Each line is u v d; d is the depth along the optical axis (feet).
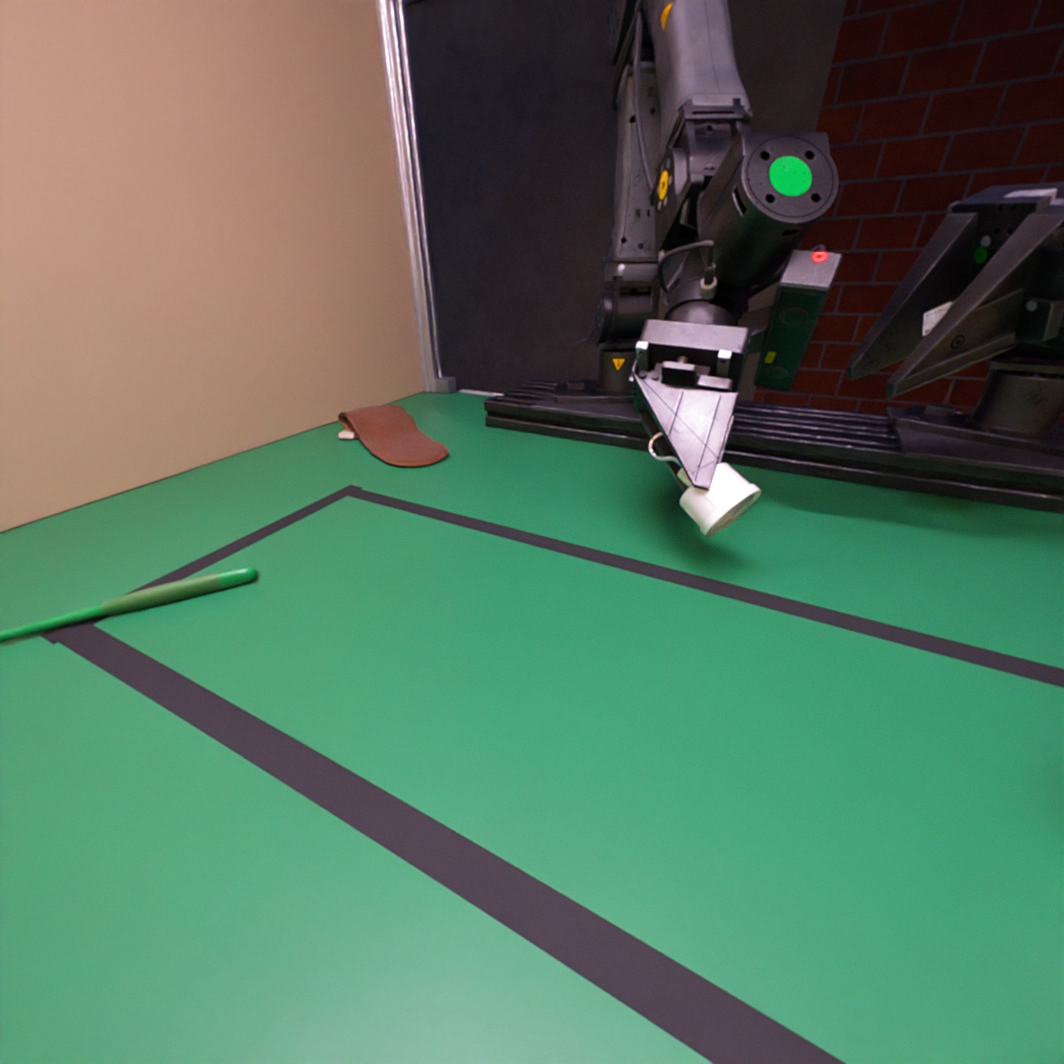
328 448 2.119
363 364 2.562
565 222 9.365
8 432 1.446
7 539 1.443
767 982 0.544
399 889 0.626
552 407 2.105
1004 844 0.669
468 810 0.713
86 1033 0.519
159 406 1.771
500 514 1.546
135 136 1.554
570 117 8.571
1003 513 1.507
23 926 0.603
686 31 1.246
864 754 0.787
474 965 0.559
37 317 1.447
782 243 0.988
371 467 1.916
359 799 0.730
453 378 2.968
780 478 1.769
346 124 2.180
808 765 0.771
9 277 1.381
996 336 0.951
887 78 6.773
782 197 0.939
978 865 0.646
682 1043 0.504
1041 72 6.214
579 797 0.728
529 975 0.551
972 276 1.002
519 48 8.455
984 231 0.934
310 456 2.034
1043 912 0.602
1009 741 0.808
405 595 1.175
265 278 2.007
